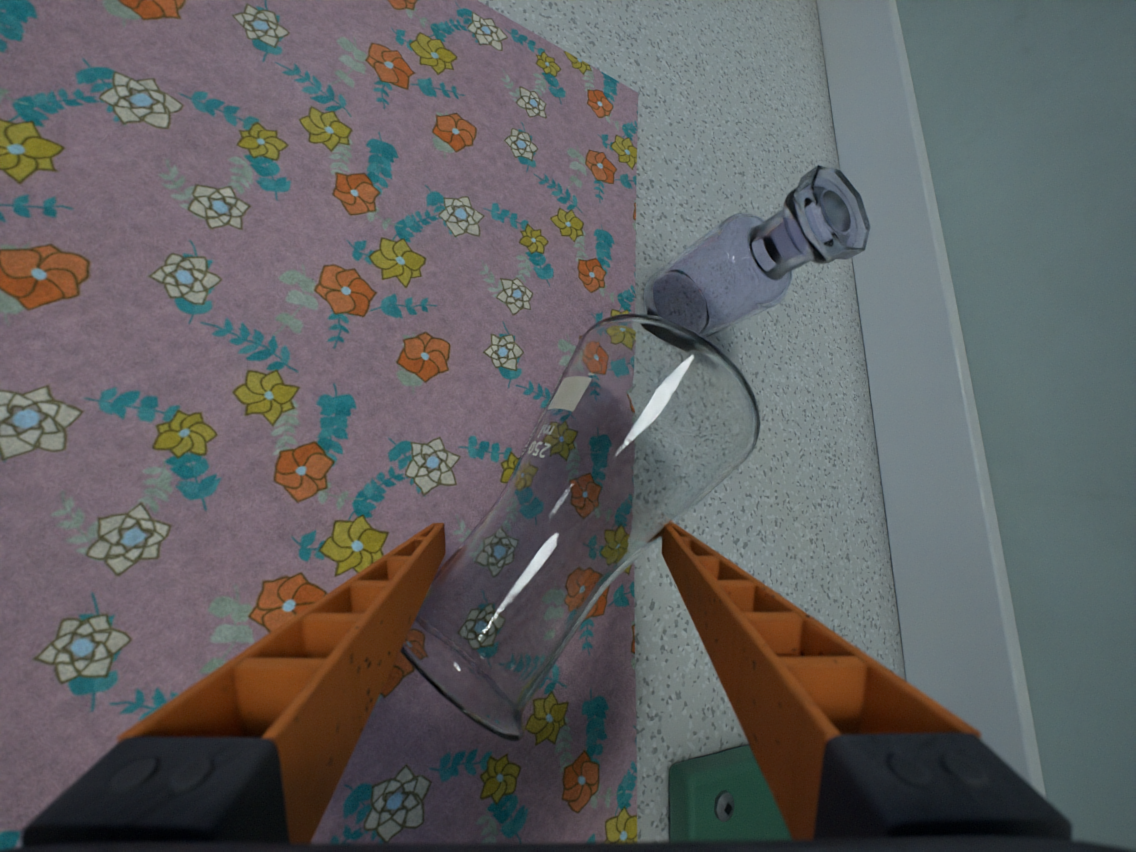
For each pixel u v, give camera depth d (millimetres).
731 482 262
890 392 338
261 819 58
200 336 152
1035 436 274
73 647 124
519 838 168
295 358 165
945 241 334
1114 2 269
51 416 131
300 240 174
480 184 217
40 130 143
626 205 262
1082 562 249
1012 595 273
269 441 156
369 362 177
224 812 52
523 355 210
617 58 291
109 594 130
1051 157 286
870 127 383
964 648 277
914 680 297
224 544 144
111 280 144
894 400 335
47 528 126
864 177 381
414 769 157
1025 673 263
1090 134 271
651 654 215
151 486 139
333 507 161
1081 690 242
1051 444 267
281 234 171
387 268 188
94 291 142
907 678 301
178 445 144
